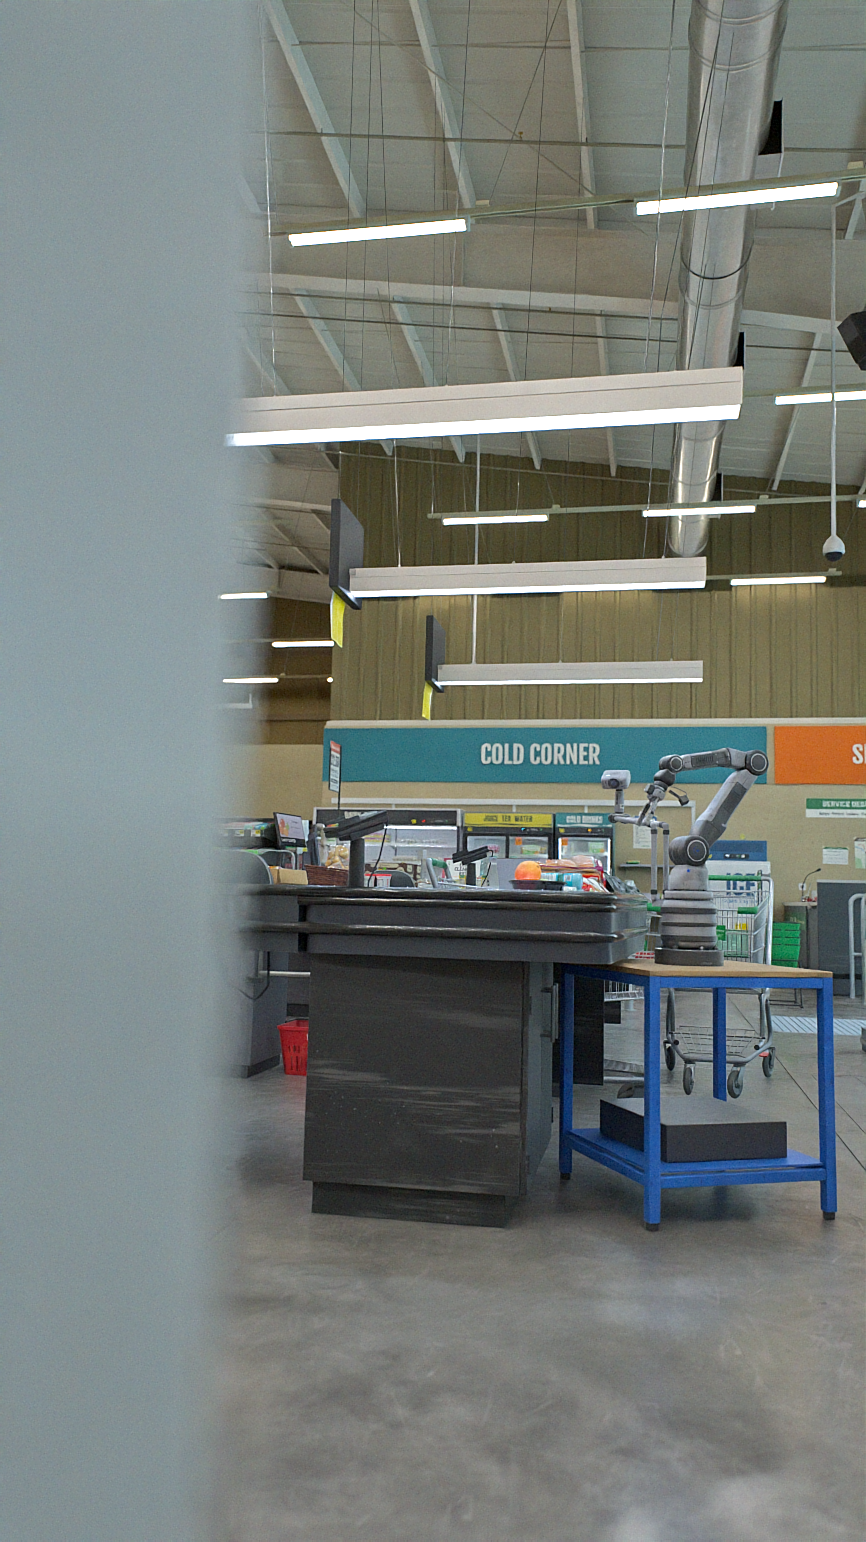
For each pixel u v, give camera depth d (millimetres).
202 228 185
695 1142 3168
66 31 144
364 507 16051
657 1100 3051
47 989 139
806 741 14499
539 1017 3305
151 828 167
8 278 130
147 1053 166
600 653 15197
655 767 14818
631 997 4483
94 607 150
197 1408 186
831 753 14427
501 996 3043
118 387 157
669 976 3118
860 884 11380
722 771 14653
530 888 3355
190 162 181
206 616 187
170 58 174
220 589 193
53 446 140
